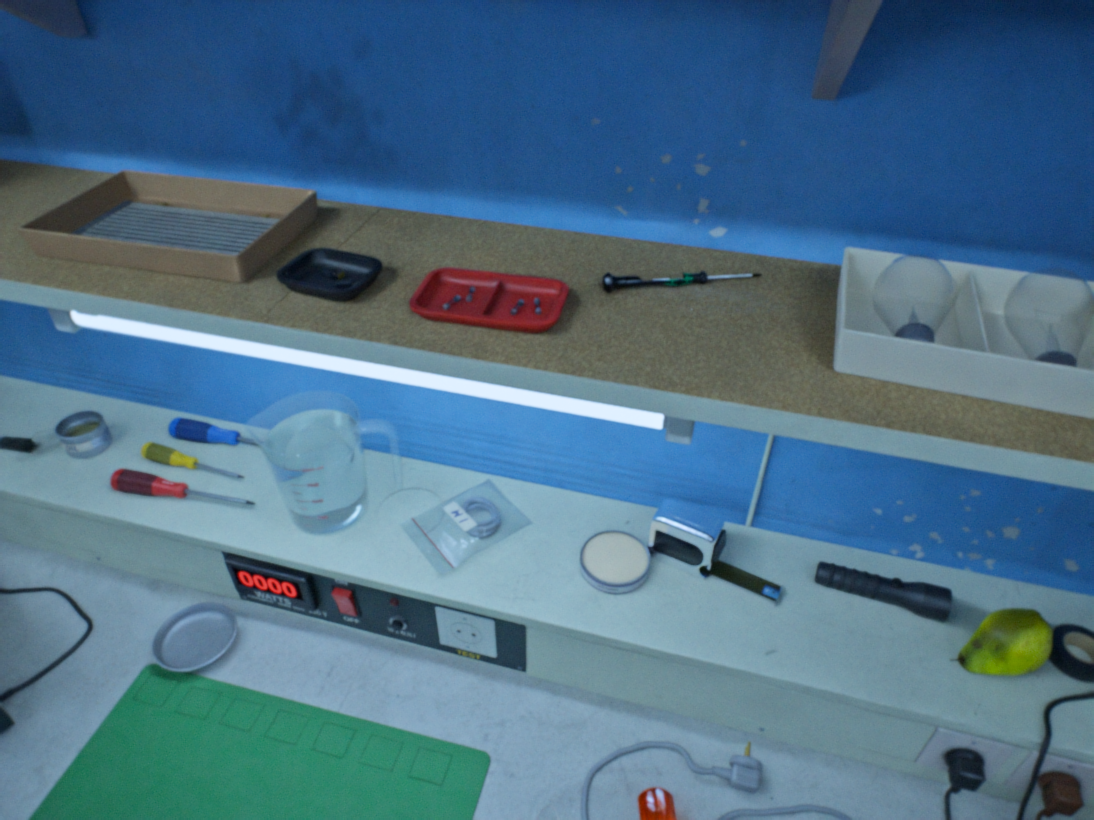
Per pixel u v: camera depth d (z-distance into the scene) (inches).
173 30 29.11
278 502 37.94
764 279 26.51
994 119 23.34
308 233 29.26
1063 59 21.92
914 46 22.73
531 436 37.32
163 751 33.37
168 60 29.97
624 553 34.51
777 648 31.42
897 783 32.48
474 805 31.60
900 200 25.59
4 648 37.56
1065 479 19.41
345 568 34.66
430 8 25.95
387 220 30.21
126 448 41.11
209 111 30.90
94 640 37.94
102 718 34.69
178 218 29.67
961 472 31.68
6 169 34.34
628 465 36.72
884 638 31.82
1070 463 19.09
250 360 39.55
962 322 23.51
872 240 26.69
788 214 26.94
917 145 24.40
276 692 35.74
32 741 33.82
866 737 31.96
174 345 40.47
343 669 36.70
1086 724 28.85
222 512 37.39
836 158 25.33
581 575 34.39
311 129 30.12
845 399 21.12
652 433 35.04
